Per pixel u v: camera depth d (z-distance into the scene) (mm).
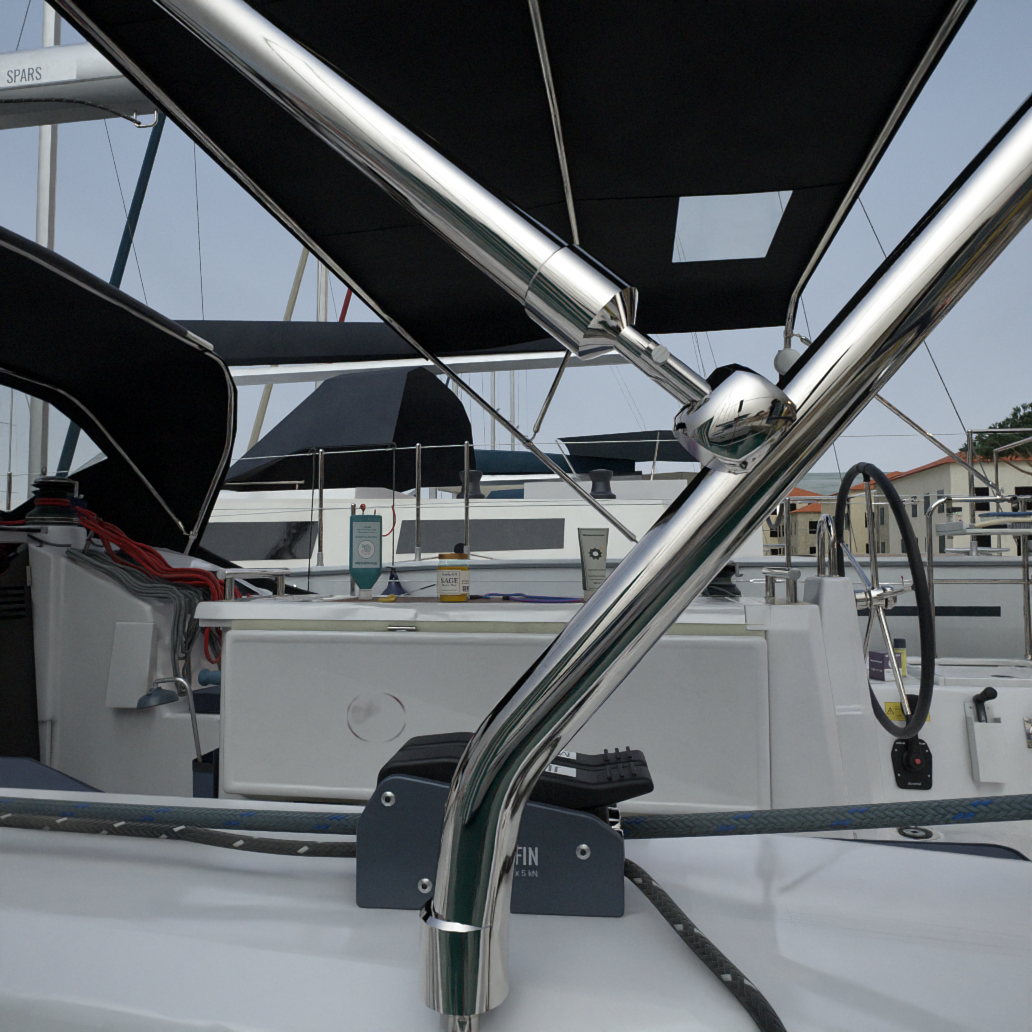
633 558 284
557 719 280
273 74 346
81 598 2399
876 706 2588
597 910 363
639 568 280
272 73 346
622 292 289
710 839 468
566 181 2165
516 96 1818
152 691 1836
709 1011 289
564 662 281
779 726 1511
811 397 272
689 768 1509
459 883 282
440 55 1642
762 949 336
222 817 448
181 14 371
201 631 2511
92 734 2367
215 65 1627
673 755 1515
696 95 1808
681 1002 294
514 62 1694
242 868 423
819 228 2533
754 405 269
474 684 1586
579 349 297
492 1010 300
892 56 1681
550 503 4595
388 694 1613
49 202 6920
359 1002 310
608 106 1867
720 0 1491
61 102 2035
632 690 1535
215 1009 316
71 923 362
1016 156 267
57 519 2538
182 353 2953
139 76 1601
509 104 1845
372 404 5143
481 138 1971
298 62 341
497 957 284
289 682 1649
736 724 1500
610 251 2705
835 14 1538
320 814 439
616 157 2096
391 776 377
